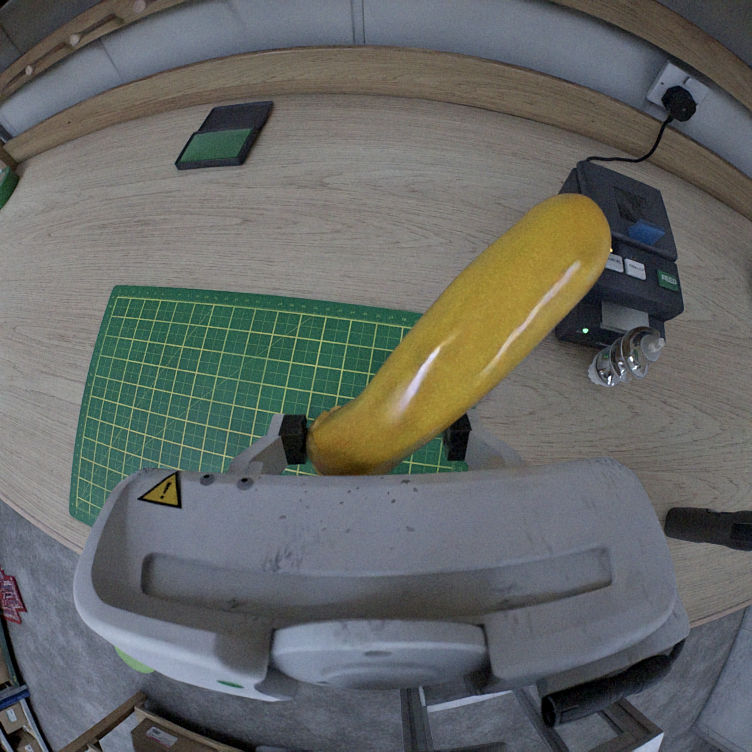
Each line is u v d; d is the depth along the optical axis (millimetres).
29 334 379
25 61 215
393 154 420
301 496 115
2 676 679
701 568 298
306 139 430
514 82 379
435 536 102
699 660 929
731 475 322
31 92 325
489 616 78
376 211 399
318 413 347
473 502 111
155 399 352
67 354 370
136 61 365
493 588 88
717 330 366
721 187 390
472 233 392
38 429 348
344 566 94
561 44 313
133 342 367
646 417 344
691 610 285
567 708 59
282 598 86
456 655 70
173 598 82
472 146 424
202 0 276
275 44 385
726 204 418
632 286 272
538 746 907
